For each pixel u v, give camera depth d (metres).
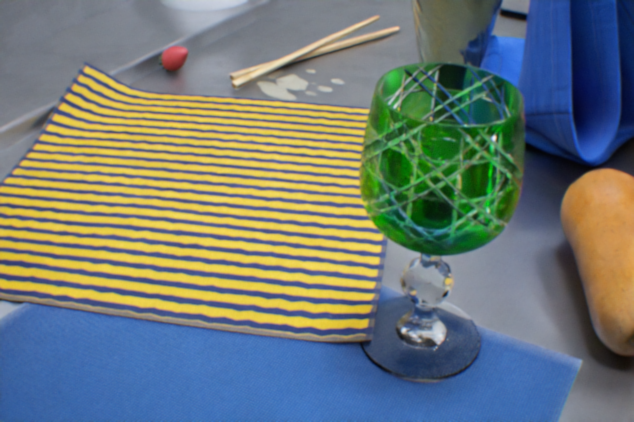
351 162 0.567
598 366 0.391
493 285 0.450
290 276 0.453
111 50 0.708
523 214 0.514
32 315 0.420
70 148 0.583
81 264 0.459
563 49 0.524
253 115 0.630
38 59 0.693
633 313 0.373
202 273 0.454
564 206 0.461
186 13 0.794
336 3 0.876
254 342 0.408
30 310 0.423
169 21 0.774
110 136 0.598
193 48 0.749
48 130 0.600
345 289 0.442
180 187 0.536
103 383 0.379
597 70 0.540
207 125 0.614
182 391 0.376
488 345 0.405
